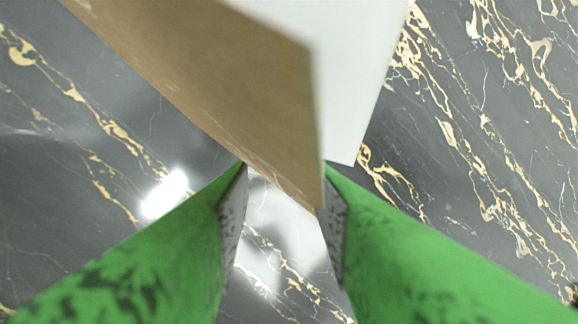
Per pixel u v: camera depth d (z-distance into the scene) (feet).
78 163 0.659
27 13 0.614
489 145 0.990
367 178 0.869
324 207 0.258
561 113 1.075
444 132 0.934
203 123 0.385
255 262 0.791
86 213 0.671
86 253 0.677
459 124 0.949
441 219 0.957
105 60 0.659
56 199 0.652
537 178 1.065
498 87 0.983
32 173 0.636
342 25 0.193
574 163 1.114
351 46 0.210
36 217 0.644
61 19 0.631
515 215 1.048
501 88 0.987
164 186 0.713
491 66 0.968
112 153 0.677
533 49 1.014
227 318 0.781
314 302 0.850
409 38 0.874
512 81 0.998
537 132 1.048
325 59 0.235
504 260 1.049
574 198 1.129
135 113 0.684
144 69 0.293
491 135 0.990
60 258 0.663
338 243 0.204
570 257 1.147
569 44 1.061
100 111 0.664
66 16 0.633
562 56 1.055
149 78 0.353
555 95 1.060
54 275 0.662
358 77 0.244
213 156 0.740
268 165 0.270
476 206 0.994
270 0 0.193
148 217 0.708
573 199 1.127
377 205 0.181
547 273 1.117
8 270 0.637
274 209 0.795
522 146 1.033
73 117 0.650
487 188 1.002
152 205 0.709
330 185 0.245
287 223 0.809
